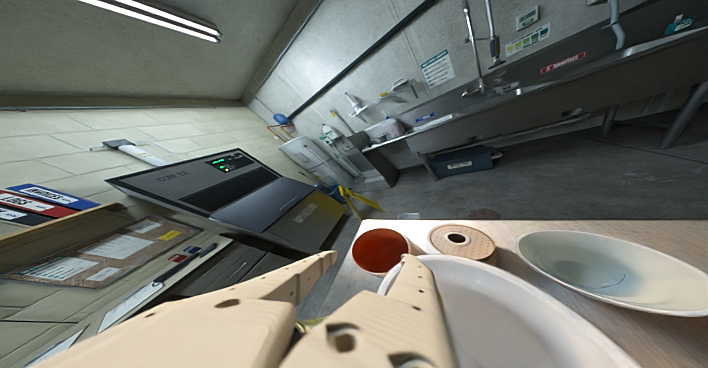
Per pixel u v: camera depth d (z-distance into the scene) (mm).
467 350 113
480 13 923
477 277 105
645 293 96
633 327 96
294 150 1910
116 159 1070
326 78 1470
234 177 1122
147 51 969
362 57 1226
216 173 1047
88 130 1028
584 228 154
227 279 858
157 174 837
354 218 1631
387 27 1076
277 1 1024
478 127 1013
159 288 736
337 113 1758
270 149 2067
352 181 2312
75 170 938
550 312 71
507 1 865
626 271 108
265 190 1212
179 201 862
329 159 2168
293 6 1105
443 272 119
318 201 1407
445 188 1434
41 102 937
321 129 2024
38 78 858
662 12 751
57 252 804
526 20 890
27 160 842
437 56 1130
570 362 77
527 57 998
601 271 119
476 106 1245
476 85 1177
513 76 1081
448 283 129
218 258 891
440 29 1018
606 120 1077
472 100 1265
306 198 1314
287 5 1079
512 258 157
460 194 1265
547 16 871
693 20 747
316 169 2128
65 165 920
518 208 922
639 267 102
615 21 784
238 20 1031
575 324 61
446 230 183
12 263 728
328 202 1504
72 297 799
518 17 888
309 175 2442
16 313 698
